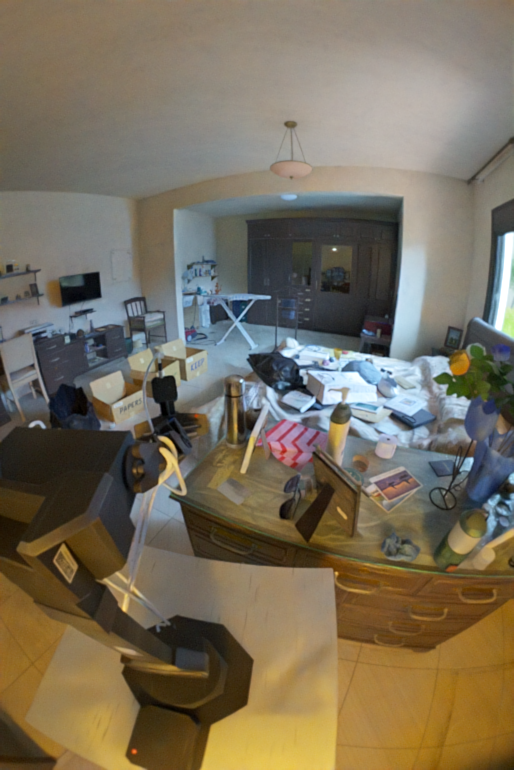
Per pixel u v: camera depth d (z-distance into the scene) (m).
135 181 2.954
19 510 0.077
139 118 1.395
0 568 0.064
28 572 0.062
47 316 3.019
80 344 3.279
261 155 2.458
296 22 0.478
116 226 3.709
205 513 0.636
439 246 2.475
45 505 0.074
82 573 0.086
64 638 0.239
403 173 2.288
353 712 0.416
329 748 0.107
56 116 0.972
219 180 3.263
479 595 0.389
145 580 0.398
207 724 0.153
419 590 0.466
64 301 3.056
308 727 0.149
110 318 4.125
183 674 0.173
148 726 0.120
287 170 1.812
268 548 0.618
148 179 2.972
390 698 0.433
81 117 1.121
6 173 1.437
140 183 3.078
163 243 4.064
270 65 0.884
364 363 2.100
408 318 2.989
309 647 0.287
